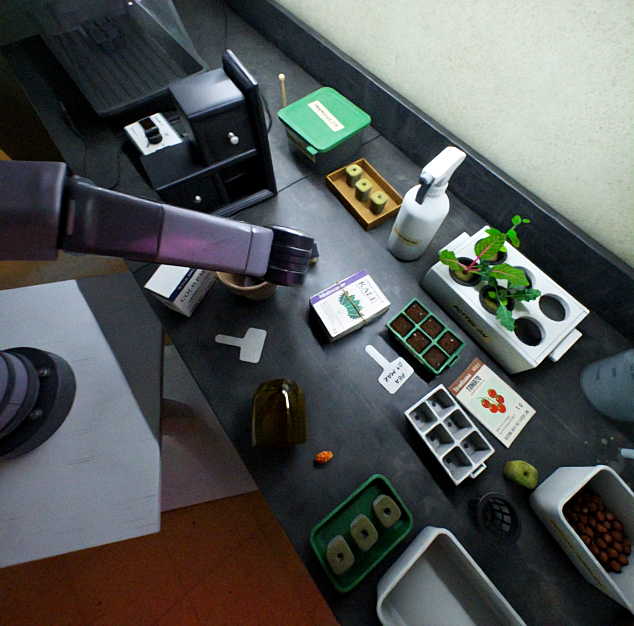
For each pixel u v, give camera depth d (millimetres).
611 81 395
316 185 680
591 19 379
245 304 559
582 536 408
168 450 1242
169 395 1329
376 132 755
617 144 425
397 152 728
